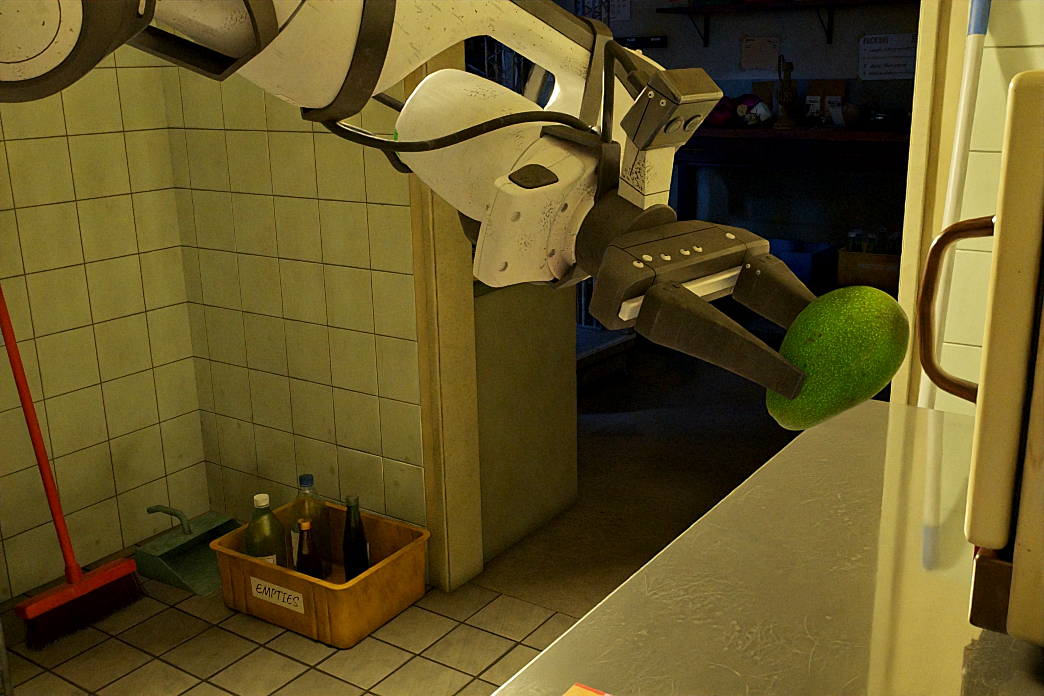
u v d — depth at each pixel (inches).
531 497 107.71
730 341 21.33
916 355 67.06
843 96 193.00
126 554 105.80
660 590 29.20
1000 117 60.87
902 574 29.80
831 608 28.06
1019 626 25.01
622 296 21.71
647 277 22.02
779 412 21.37
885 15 192.94
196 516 114.25
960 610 27.81
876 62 195.62
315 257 96.57
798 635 26.79
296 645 88.62
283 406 104.22
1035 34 58.85
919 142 63.46
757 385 155.46
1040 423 23.66
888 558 30.76
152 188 103.91
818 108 196.97
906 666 25.33
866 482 36.23
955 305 64.80
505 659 85.87
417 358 92.27
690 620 27.61
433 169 26.86
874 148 172.09
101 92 97.91
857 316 20.69
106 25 19.37
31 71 18.88
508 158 25.17
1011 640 26.35
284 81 23.60
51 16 18.42
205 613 94.07
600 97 27.95
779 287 23.79
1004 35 59.75
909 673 25.04
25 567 98.03
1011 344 23.69
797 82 196.71
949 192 60.41
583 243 24.36
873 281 183.76
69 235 97.18
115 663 86.48
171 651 88.02
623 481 121.28
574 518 111.79
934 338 26.04
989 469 24.62
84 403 100.86
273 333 102.49
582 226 24.31
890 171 171.56
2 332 87.69
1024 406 24.13
